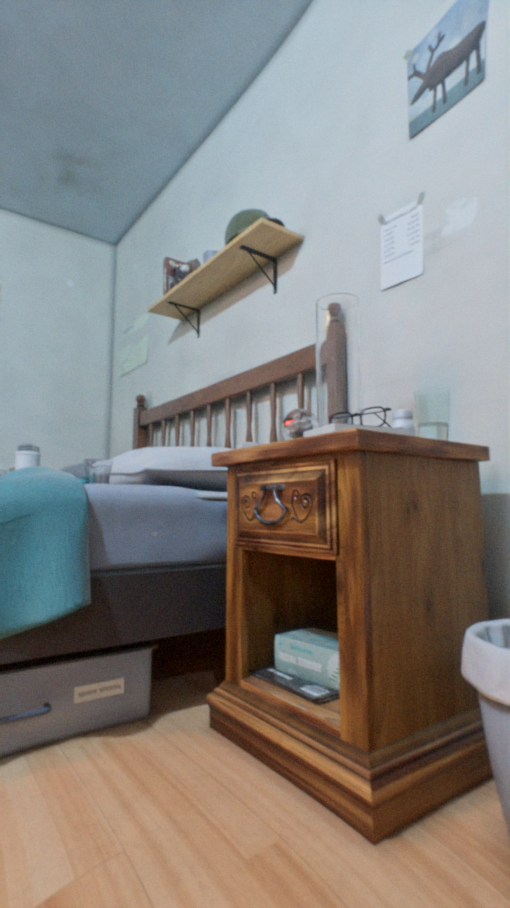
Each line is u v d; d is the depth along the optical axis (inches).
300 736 33.56
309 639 40.97
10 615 36.07
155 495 45.09
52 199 112.46
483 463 44.65
